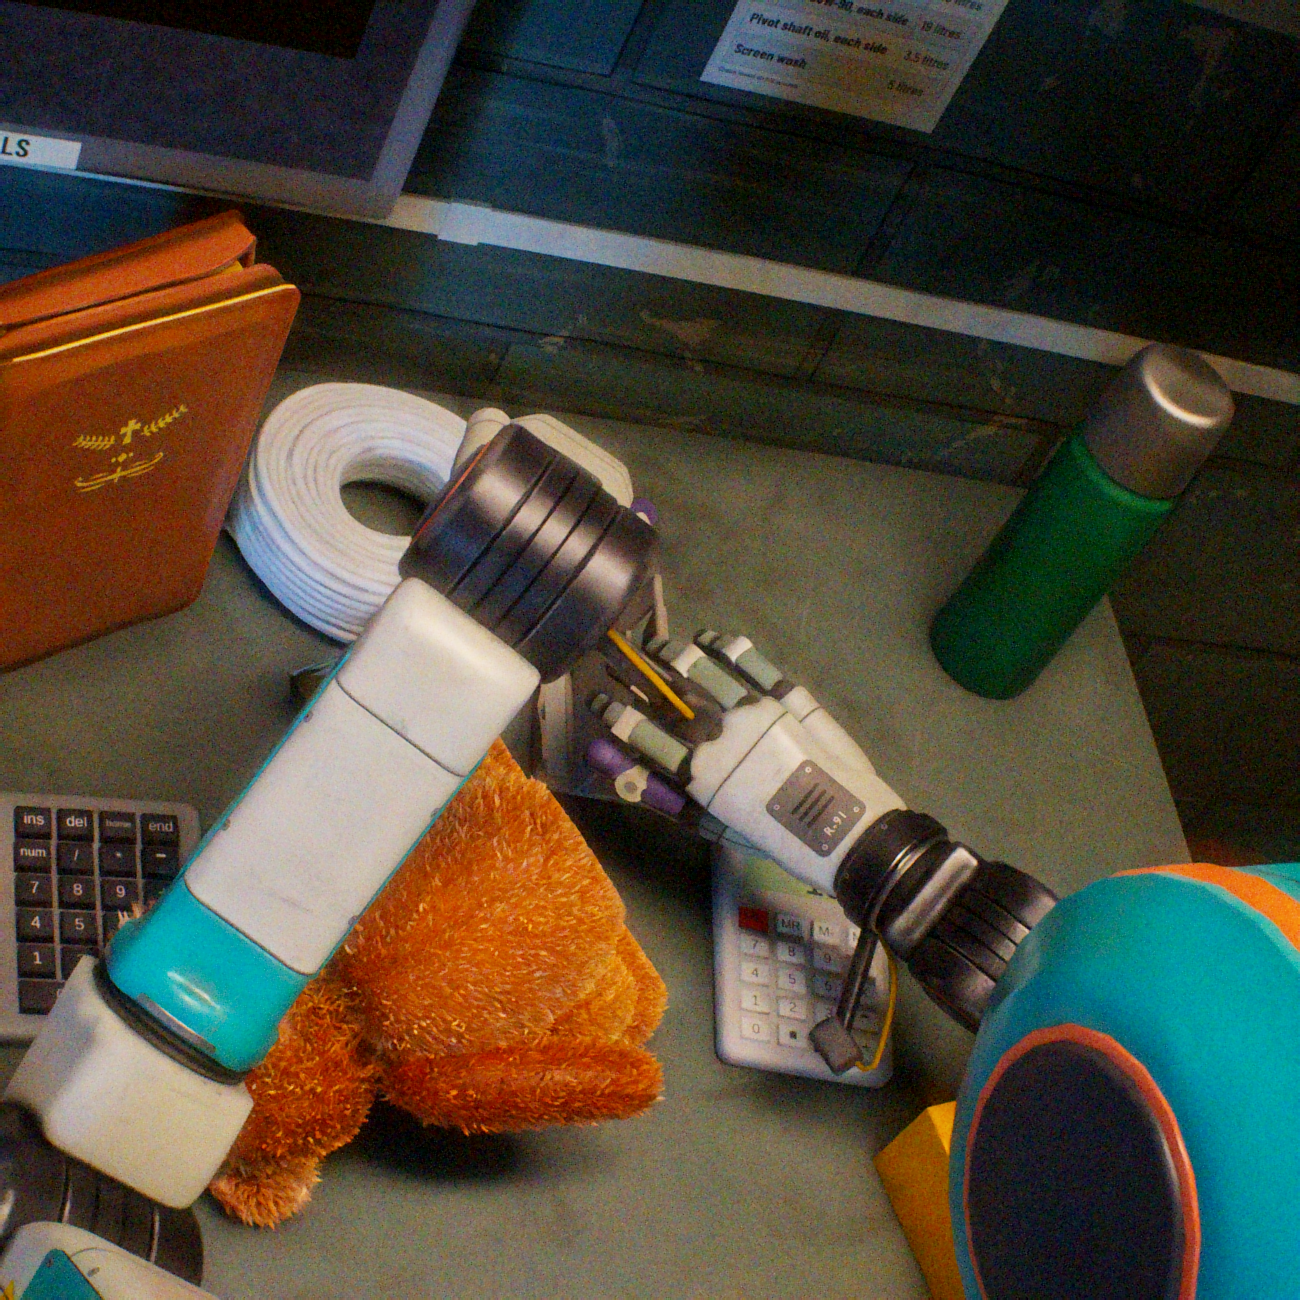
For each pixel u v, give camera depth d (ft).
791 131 4.094
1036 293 4.535
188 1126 2.474
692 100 4.002
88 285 3.211
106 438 3.318
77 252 4.073
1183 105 4.157
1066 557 4.232
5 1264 2.267
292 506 3.938
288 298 3.363
